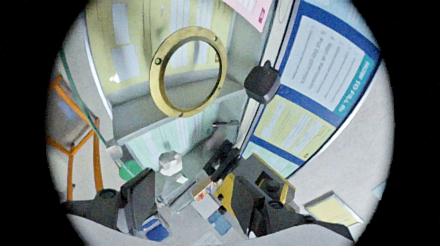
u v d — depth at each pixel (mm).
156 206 1742
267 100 221
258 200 55
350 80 200
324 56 219
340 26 146
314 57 238
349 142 269
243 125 420
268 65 268
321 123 320
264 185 294
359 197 237
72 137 443
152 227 1491
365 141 214
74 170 503
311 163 424
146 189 61
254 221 53
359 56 149
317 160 397
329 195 368
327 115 295
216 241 1607
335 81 232
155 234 1415
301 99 325
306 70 271
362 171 230
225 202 290
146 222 1254
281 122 407
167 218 1761
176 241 1476
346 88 218
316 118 323
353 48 152
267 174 324
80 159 544
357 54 151
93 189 731
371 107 176
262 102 232
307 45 231
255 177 296
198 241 1559
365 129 208
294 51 261
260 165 348
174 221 1753
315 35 203
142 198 53
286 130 412
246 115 383
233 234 1743
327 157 356
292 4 187
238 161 337
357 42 135
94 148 416
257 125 471
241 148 580
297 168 476
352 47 153
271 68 268
